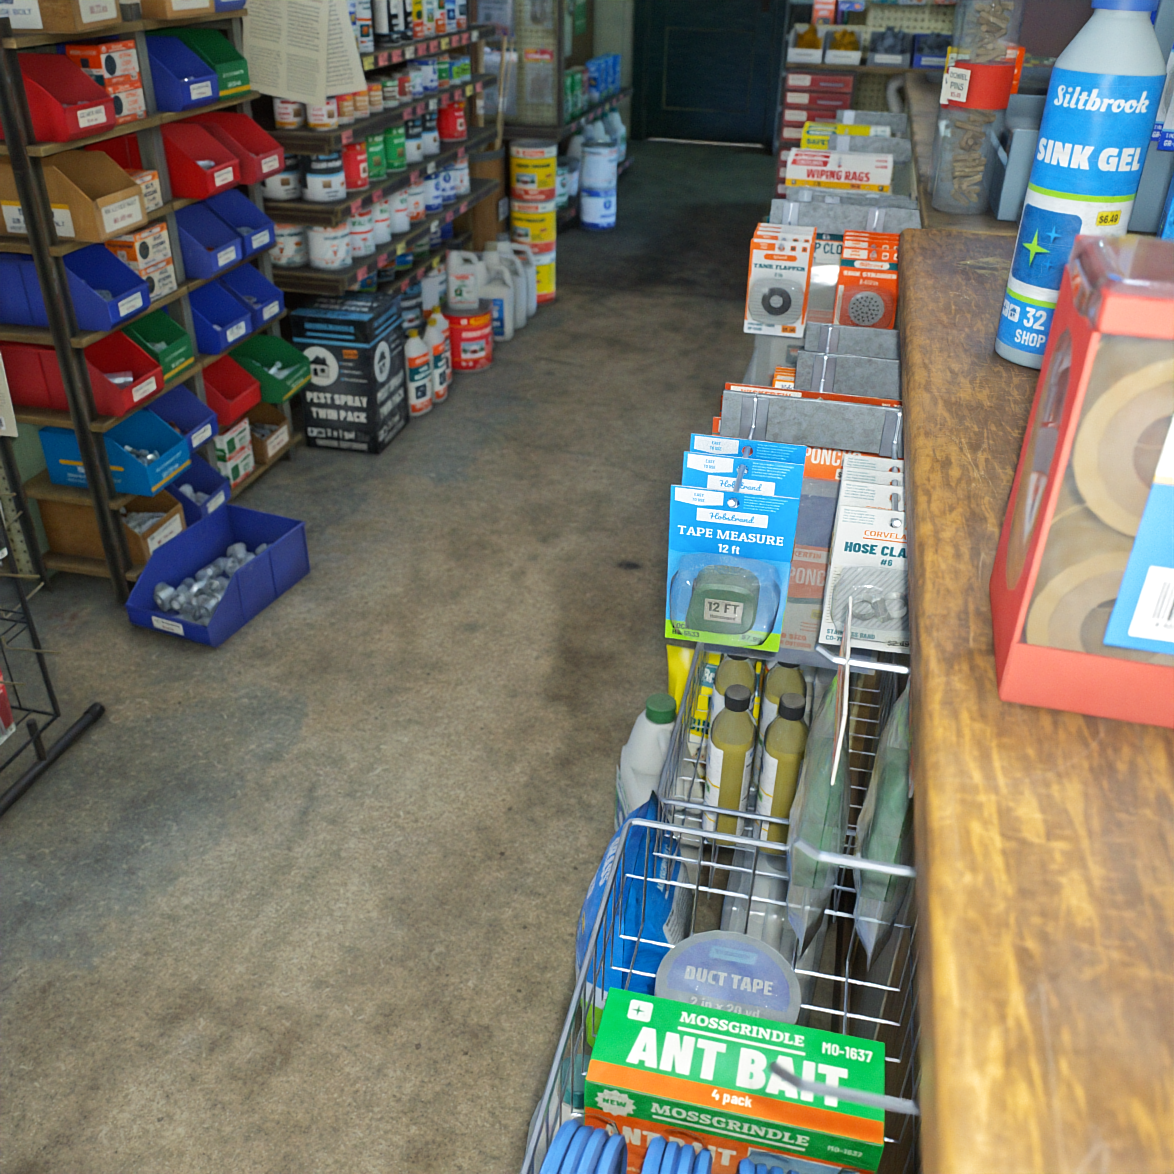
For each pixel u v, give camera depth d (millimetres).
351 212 2701
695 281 4475
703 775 1757
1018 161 1337
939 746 487
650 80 7192
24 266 2006
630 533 2617
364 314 2816
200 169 2223
